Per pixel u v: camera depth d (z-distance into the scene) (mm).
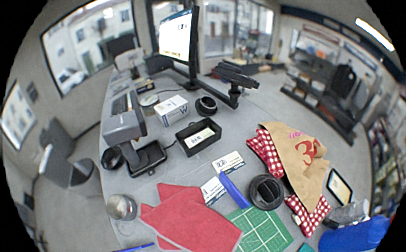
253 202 215
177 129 416
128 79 846
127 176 292
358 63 623
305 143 269
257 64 2855
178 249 168
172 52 425
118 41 1037
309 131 1575
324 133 1527
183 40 331
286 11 2194
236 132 401
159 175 301
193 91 595
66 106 1103
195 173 307
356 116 1080
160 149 349
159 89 636
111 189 257
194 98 548
